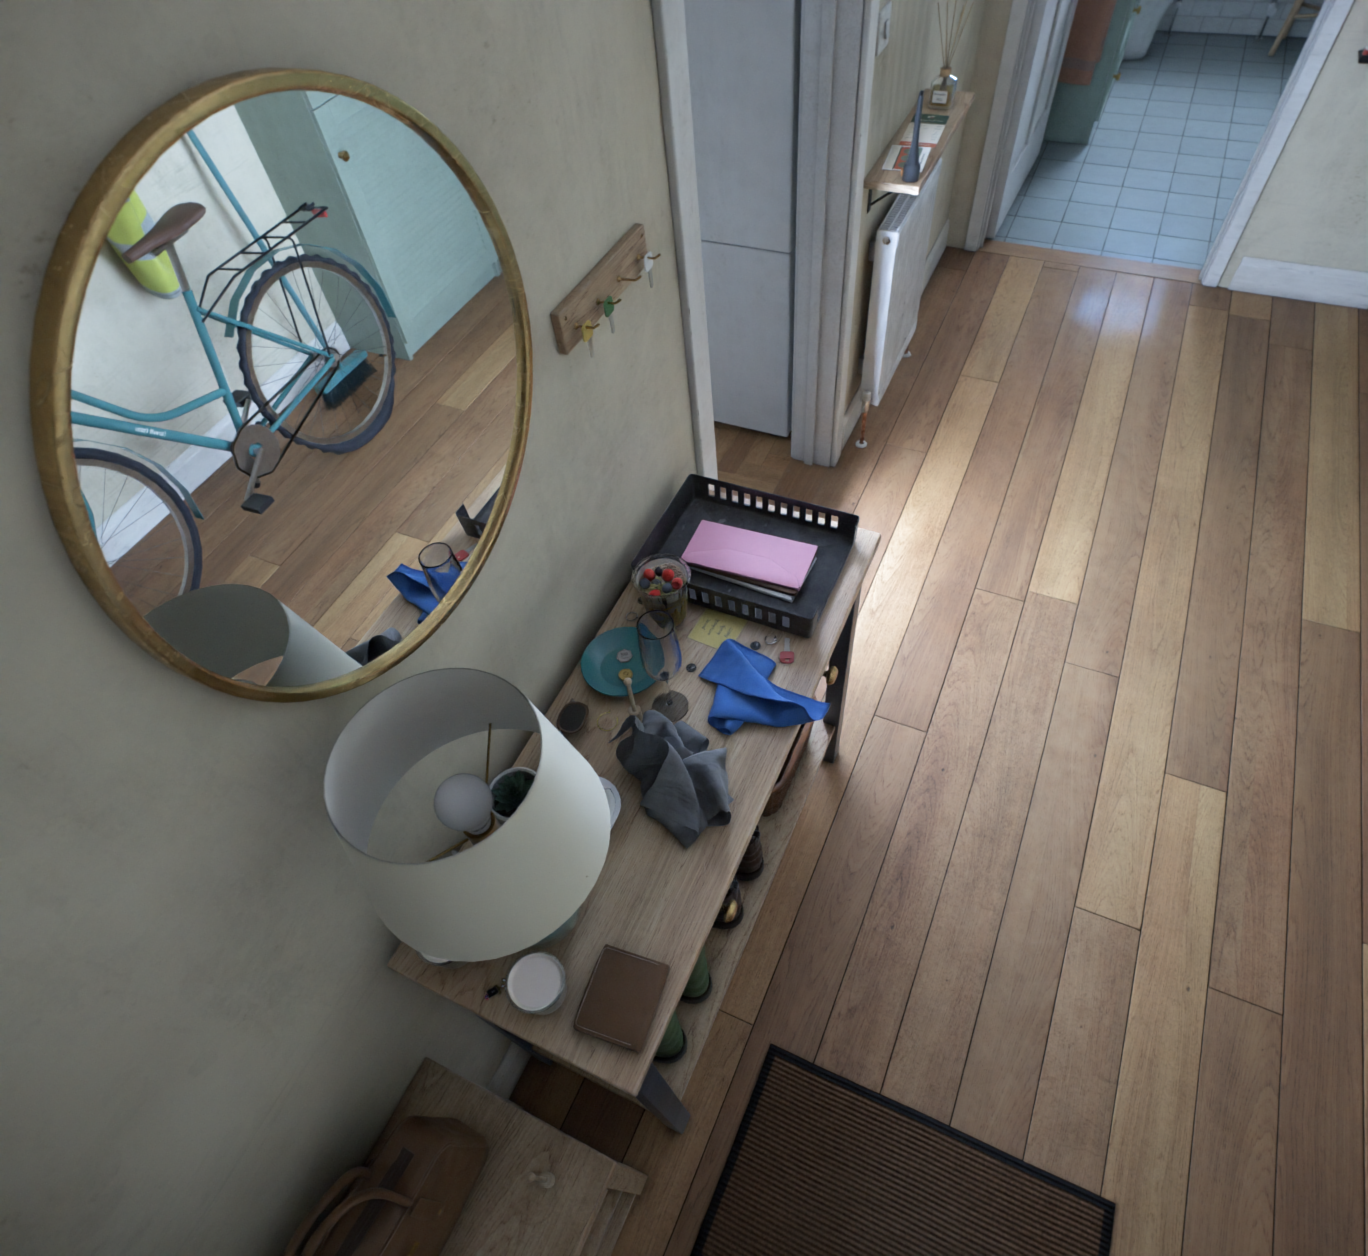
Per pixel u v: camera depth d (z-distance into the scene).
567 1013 1.037
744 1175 1.598
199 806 0.747
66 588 0.577
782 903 1.916
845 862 1.961
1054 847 1.937
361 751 0.847
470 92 0.782
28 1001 0.648
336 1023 1.061
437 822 1.143
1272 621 2.257
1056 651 2.260
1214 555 2.411
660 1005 1.034
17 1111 0.669
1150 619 2.295
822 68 1.820
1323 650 2.189
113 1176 0.787
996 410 2.873
